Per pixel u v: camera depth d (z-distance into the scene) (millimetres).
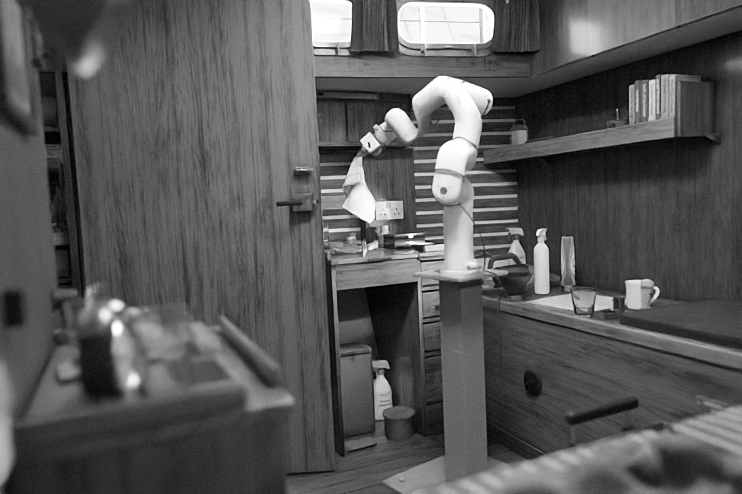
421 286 2340
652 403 1610
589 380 1821
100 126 1974
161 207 2001
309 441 2081
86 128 1973
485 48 2321
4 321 673
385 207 2766
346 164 2798
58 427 629
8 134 803
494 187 2952
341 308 2786
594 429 1818
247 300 2035
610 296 2318
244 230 2017
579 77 2521
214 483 707
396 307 2517
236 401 707
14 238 782
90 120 1971
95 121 1972
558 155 2658
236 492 718
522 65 2378
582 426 1865
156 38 1959
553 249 2768
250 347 909
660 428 1491
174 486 688
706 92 1964
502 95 2868
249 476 724
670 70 2134
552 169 2735
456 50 2309
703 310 1721
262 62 1977
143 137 1981
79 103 1966
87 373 691
